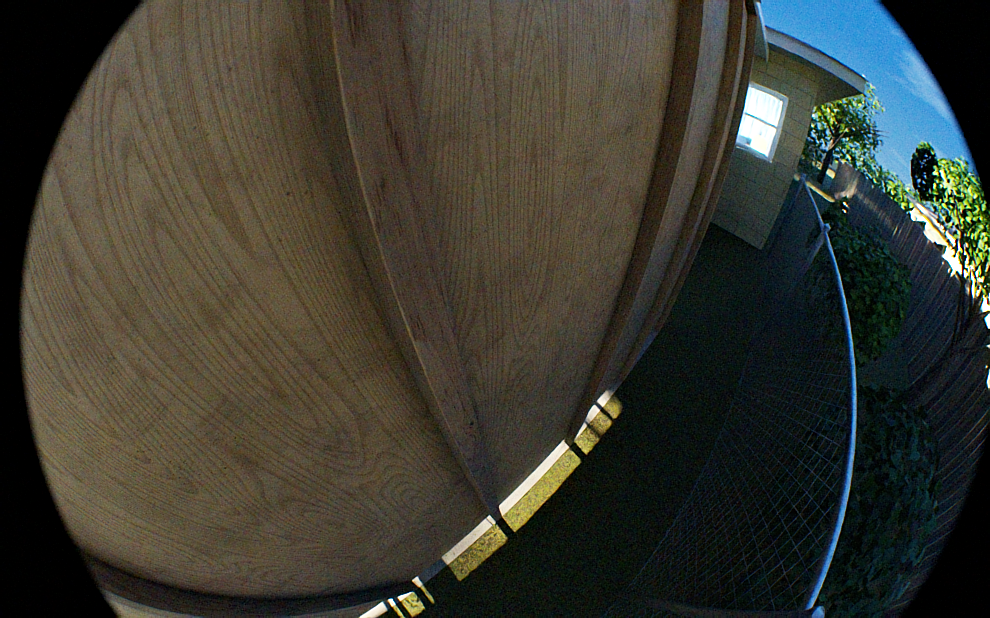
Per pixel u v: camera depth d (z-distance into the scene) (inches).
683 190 31.63
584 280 21.40
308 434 9.39
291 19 2.75
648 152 18.34
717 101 26.48
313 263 6.82
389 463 14.81
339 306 8.15
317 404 9.16
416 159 5.68
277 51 3.10
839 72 32.09
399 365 11.58
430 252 7.48
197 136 2.89
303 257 6.51
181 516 5.00
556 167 12.13
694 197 37.84
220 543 6.90
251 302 5.84
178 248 3.67
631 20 9.12
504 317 15.76
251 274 5.54
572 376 34.49
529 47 7.33
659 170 20.52
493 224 11.34
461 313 12.88
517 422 28.07
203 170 3.41
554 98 9.57
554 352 24.82
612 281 26.79
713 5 12.87
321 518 12.35
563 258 17.16
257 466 7.86
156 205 2.79
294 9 2.61
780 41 44.15
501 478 38.18
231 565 7.66
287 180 5.16
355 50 3.30
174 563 4.27
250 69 2.93
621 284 29.76
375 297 9.04
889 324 37.72
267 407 7.47
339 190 6.33
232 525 7.40
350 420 10.88
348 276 7.89
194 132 2.78
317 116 4.80
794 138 76.06
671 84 15.30
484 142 8.75
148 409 3.80
